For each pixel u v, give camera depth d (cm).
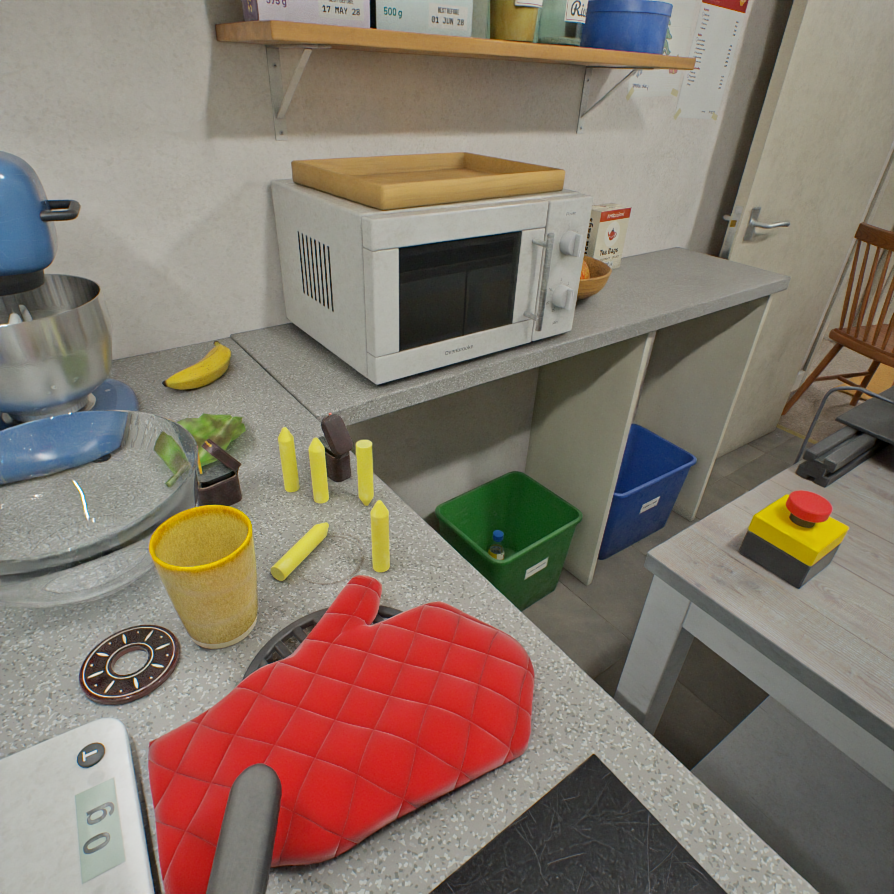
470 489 182.3
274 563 61.2
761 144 165.4
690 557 63.1
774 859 39.6
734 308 176.8
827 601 58.5
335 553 62.8
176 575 45.5
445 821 40.7
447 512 170.6
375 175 108.2
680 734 143.7
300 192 94.8
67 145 85.1
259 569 60.3
